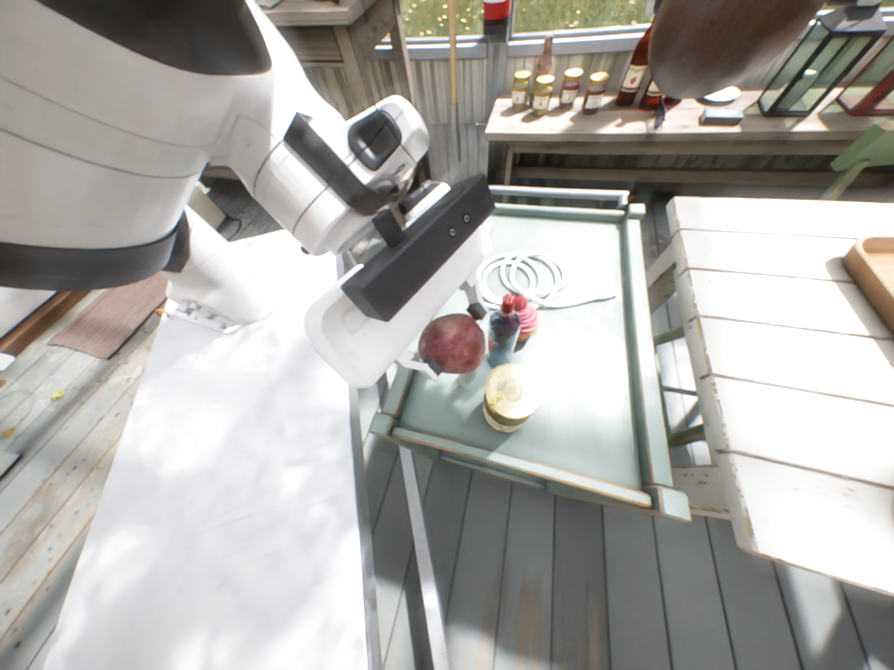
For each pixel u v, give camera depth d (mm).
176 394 496
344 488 396
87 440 1105
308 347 522
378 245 1531
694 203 476
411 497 782
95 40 84
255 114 146
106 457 1065
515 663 711
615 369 384
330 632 326
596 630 727
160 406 488
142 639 340
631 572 775
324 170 161
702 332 359
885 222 420
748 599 737
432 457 689
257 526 384
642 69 1039
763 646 697
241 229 1697
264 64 136
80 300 1493
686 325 455
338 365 186
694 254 422
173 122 109
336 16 825
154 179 123
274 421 455
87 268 139
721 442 303
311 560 360
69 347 1329
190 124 114
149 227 143
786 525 260
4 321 1330
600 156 1455
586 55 1162
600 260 485
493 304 458
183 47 100
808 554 250
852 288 372
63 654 341
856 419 298
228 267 486
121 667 330
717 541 794
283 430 446
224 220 1749
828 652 686
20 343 1345
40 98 88
